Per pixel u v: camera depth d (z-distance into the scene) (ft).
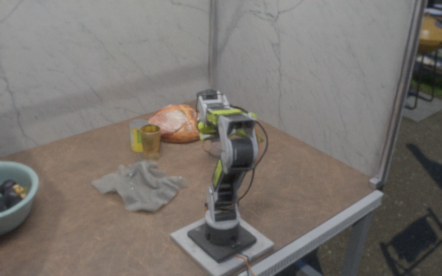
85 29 5.437
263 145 5.821
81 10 5.305
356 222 5.352
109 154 5.508
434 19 12.659
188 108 5.945
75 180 4.984
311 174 5.239
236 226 3.926
